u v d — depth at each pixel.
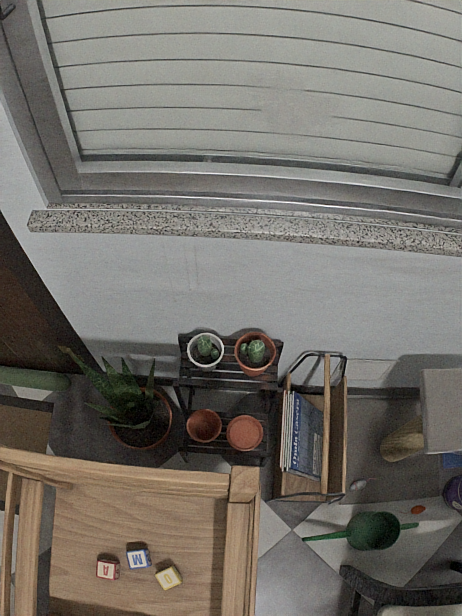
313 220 0.704
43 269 0.898
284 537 1.263
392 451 1.262
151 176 0.665
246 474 0.449
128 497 0.762
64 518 0.736
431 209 0.674
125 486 0.585
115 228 0.704
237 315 1.021
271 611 1.140
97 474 0.460
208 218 0.705
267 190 0.678
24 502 0.600
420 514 1.274
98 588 0.673
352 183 0.647
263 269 0.847
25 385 1.456
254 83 0.515
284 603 1.153
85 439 1.411
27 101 0.535
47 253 0.843
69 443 1.403
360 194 0.665
